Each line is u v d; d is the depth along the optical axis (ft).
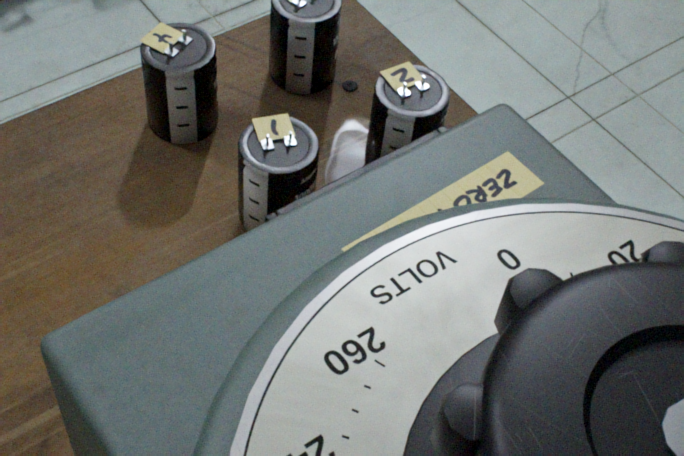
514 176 1.122
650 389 0.702
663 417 0.689
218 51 1.845
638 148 5.569
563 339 0.712
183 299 0.992
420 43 5.967
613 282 0.747
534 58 5.960
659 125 5.692
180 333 0.968
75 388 0.926
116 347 0.954
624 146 5.571
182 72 1.566
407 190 1.100
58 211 1.593
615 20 6.229
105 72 5.626
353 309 0.903
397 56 1.872
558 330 0.716
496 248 0.958
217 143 1.706
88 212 1.596
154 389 0.929
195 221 1.601
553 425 0.669
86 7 5.944
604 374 0.707
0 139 1.676
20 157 1.656
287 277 1.017
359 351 0.877
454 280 0.931
